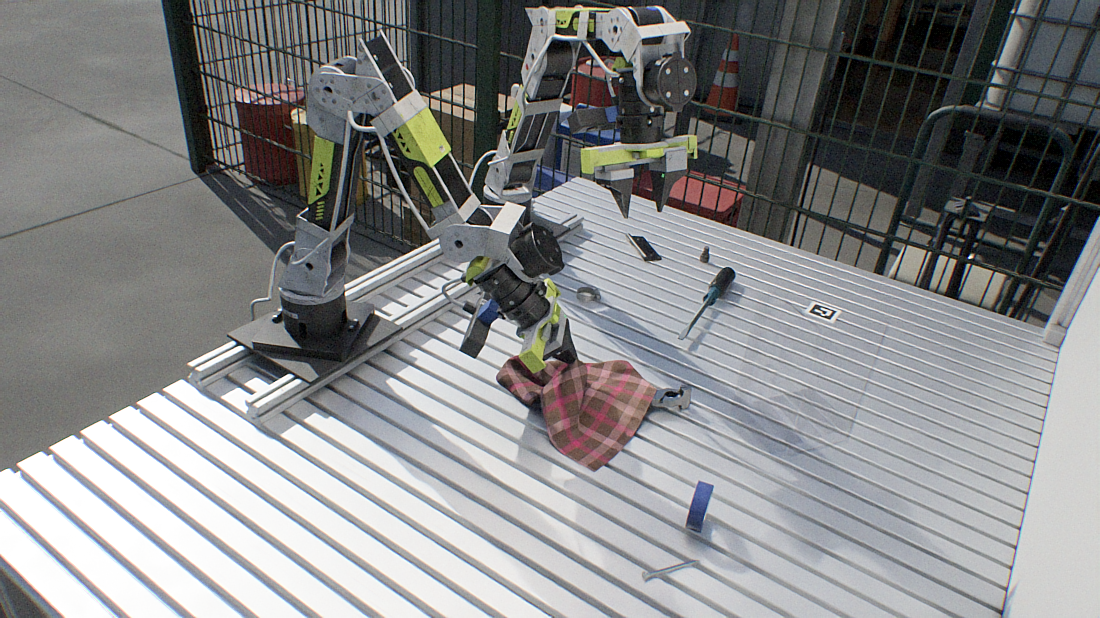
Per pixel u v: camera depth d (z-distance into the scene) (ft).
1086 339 3.698
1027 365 4.367
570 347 3.633
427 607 2.769
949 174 14.130
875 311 4.781
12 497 3.047
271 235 10.295
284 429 3.489
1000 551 3.172
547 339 3.445
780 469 3.496
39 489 3.143
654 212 5.777
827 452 3.617
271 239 10.201
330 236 3.481
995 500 3.456
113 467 3.222
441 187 3.228
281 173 10.858
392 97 3.093
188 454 3.314
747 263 5.184
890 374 4.199
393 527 3.054
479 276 3.431
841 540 3.162
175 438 3.391
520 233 3.330
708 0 12.522
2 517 2.961
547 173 10.045
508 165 4.657
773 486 3.400
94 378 7.544
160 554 2.868
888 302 4.868
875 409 3.922
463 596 2.853
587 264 5.013
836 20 5.935
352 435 3.487
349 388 3.768
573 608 2.796
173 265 9.461
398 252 10.144
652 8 3.394
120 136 12.867
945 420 3.886
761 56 16.175
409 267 4.665
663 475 3.410
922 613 2.885
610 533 3.107
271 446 3.391
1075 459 2.779
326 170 3.337
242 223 10.529
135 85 15.154
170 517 3.018
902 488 3.447
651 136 3.489
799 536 3.174
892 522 3.267
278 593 2.808
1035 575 2.627
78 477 3.212
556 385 3.643
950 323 4.702
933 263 6.810
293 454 3.358
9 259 9.310
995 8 13.815
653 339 4.362
